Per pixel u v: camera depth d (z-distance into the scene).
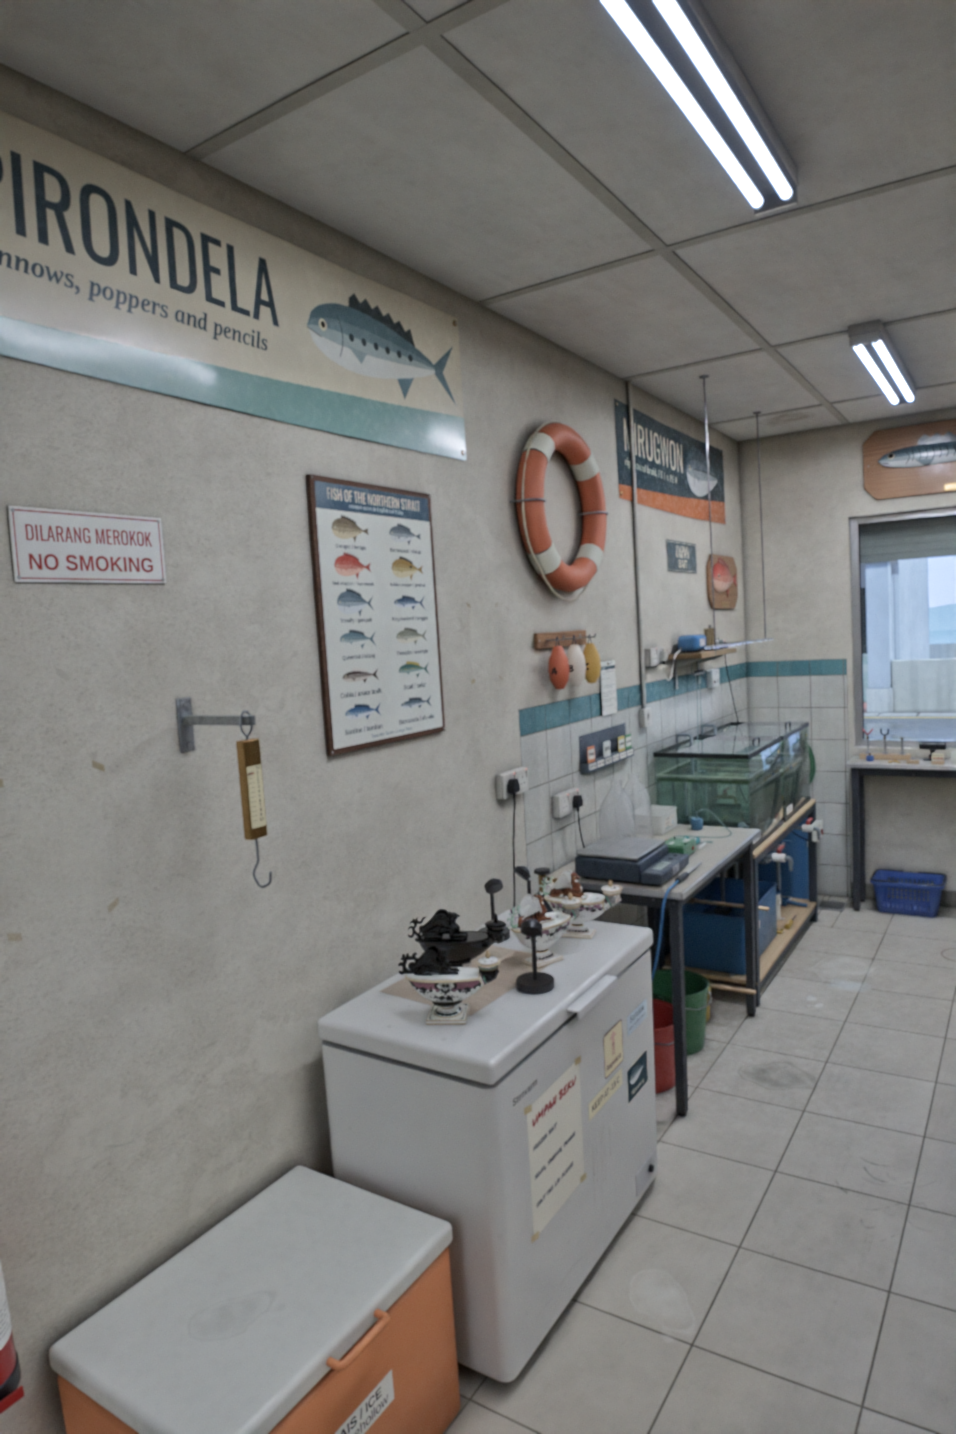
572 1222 2.224
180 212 1.893
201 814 1.959
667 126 1.920
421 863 2.659
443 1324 1.891
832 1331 2.100
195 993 1.942
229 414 2.024
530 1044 2.027
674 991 3.080
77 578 1.697
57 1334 1.644
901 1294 2.199
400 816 2.572
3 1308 1.405
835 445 5.169
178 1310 1.690
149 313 1.828
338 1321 1.645
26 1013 1.609
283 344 2.162
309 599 2.251
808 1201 2.602
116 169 1.753
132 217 1.788
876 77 1.759
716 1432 1.847
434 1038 2.021
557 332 3.273
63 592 1.677
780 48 1.656
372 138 1.904
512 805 3.116
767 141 1.919
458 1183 1.972
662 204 2.294
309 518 2.245
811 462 5.254
